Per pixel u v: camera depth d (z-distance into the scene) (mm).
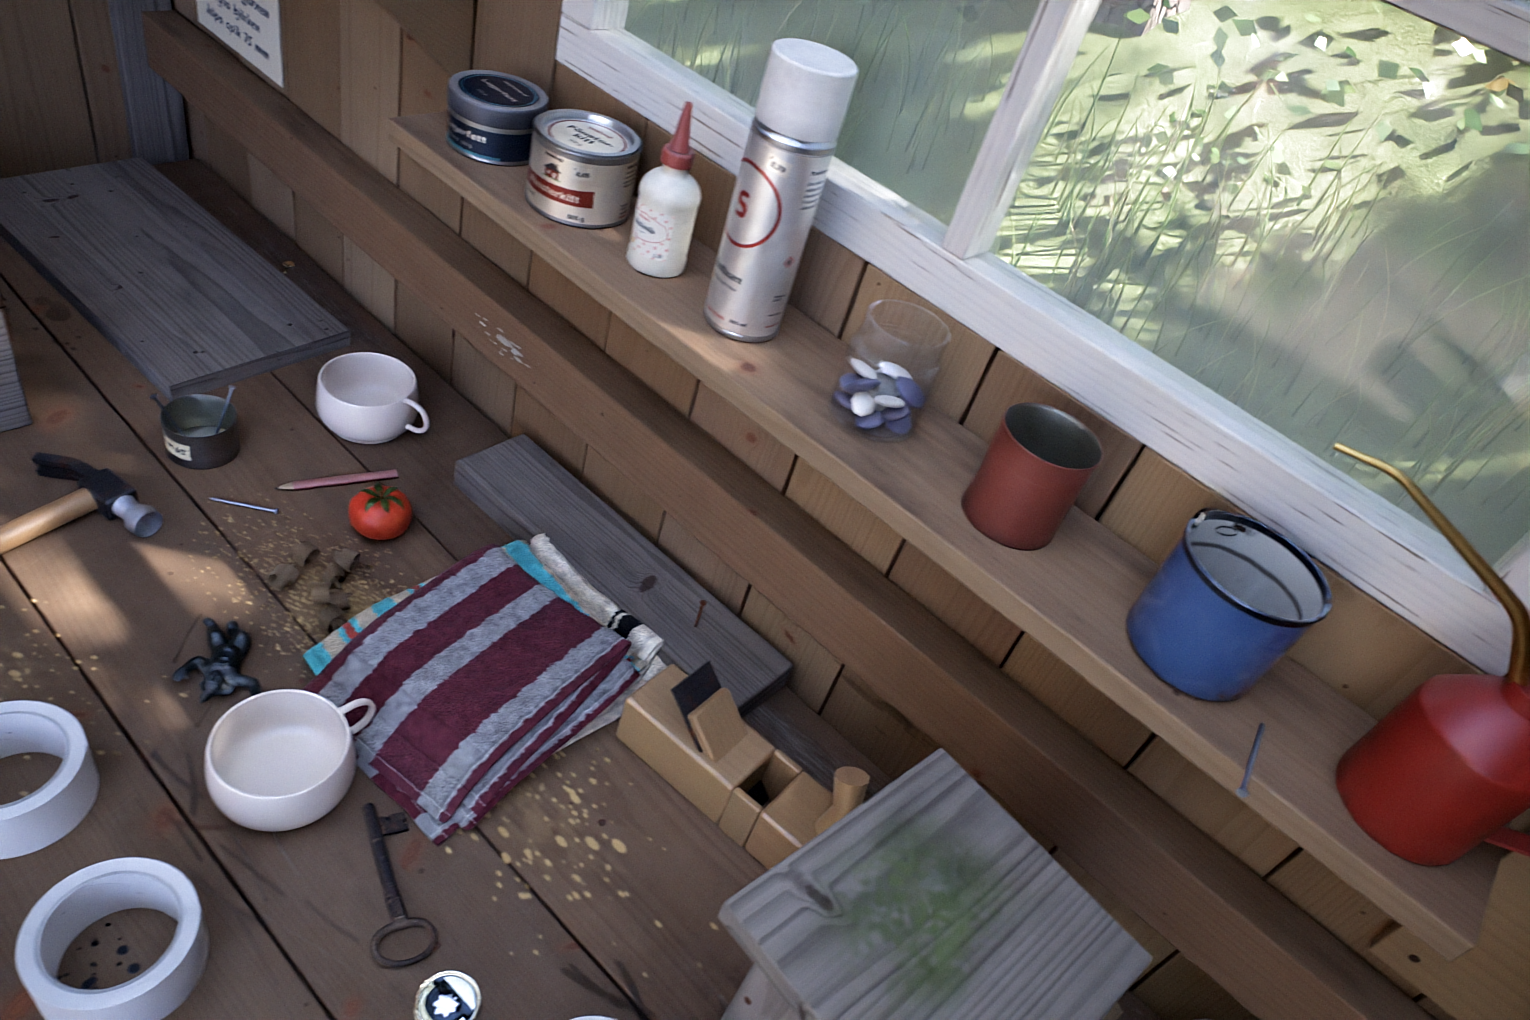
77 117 1290
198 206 1271
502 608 902
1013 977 538
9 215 1160
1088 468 608
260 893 716
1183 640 571
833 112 634
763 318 730
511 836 798
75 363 1053
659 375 940
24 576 849
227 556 920
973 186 663
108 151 1343
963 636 820
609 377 948
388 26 1005
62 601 842
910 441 705
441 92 991
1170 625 576
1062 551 659
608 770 864
